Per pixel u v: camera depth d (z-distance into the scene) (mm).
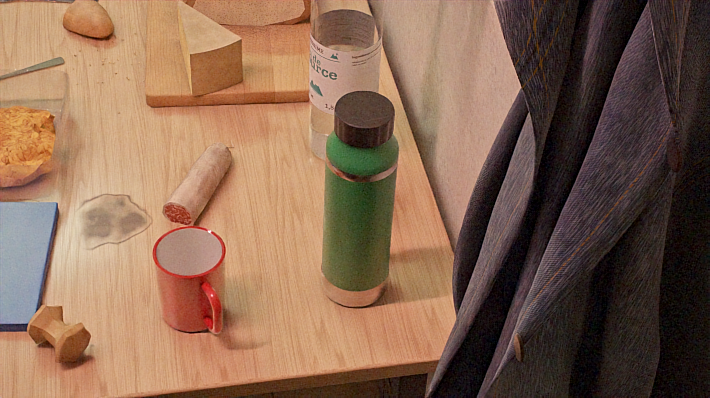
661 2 611
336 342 1407
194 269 1441
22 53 1774
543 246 750
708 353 778
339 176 1315
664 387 886
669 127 660
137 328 1411
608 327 766
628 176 687
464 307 854
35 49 1782
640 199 689
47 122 1635
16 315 1400
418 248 1521
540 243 751
